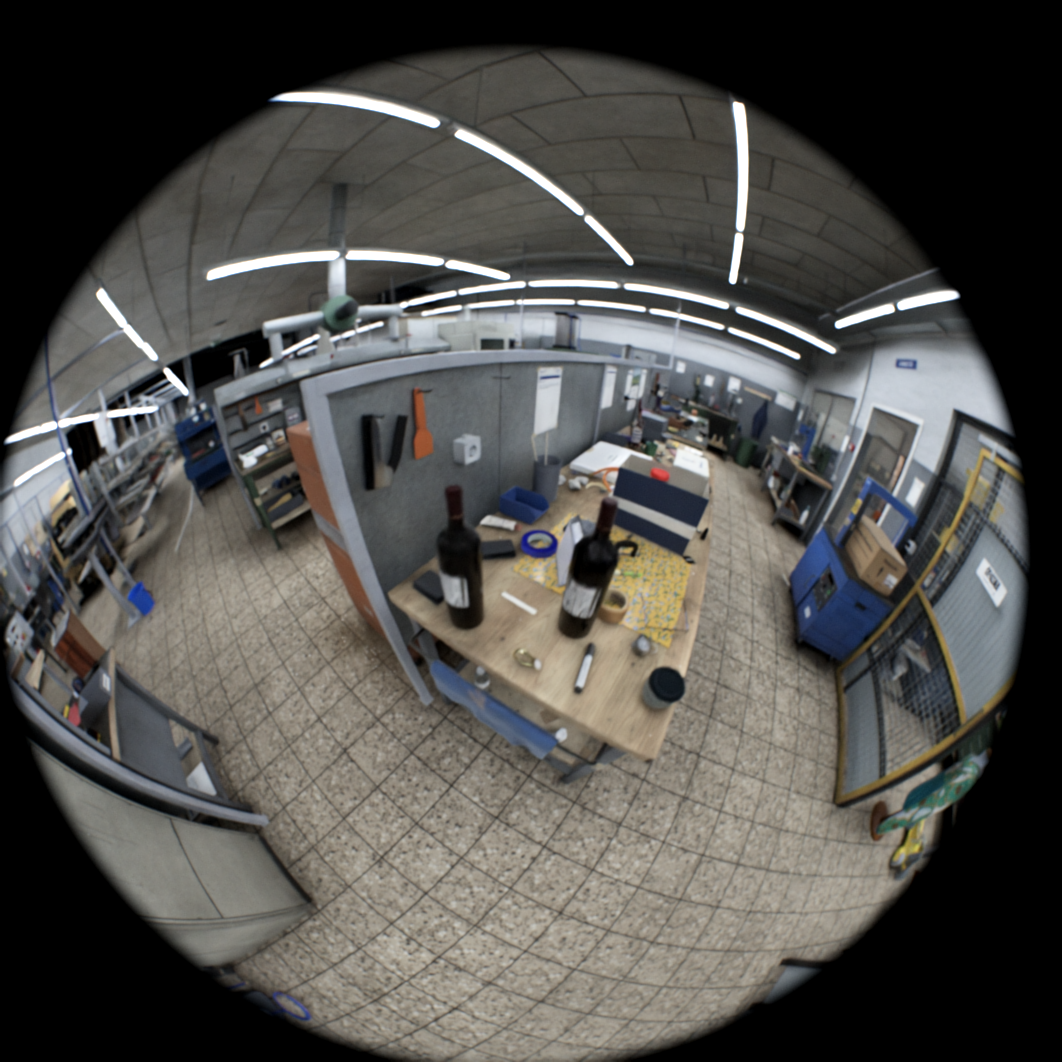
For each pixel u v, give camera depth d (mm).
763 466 4139
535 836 882
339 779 985
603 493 1287
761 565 2270
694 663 1537
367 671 1461
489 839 867
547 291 5012
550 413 1233
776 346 2863
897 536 855
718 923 346
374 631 1669
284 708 1198
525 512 1046
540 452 1313
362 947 329
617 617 722
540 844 852
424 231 2559
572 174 1110
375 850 757
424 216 2051
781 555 2415
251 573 1960
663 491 901
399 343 2686
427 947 407
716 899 468
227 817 492
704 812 864
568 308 5063
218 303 2270
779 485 3590
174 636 1326
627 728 529
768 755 1004
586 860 779
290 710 1199
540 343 5975
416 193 1418
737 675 1439
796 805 706
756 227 921
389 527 773
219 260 1056
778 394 3572
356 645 1580
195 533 2397
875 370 972
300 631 1604
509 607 779
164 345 2255
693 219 1365
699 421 2760
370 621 1520
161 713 585
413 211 1850
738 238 798
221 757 853
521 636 711
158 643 1223
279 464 2421
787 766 912
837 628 1214
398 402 617
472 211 2055
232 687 1198
